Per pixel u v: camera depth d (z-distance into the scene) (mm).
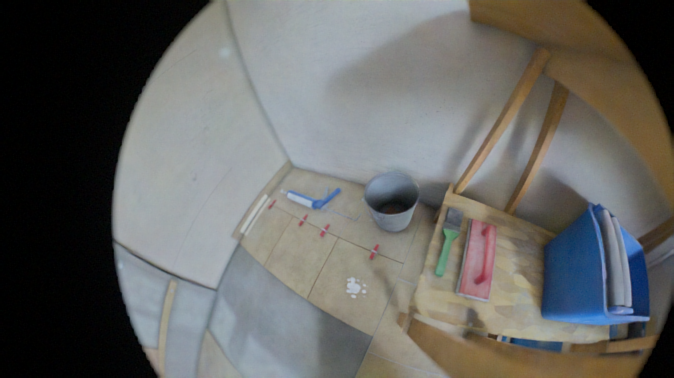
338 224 793
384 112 495
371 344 526
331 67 380
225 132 461
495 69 255
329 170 919
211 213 515
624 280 119
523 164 438
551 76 135
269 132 732
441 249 453
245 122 549
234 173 605
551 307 294
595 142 222
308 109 565
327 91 470
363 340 541
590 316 157
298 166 1013
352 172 856
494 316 350
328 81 431
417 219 803
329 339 535
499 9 67
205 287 481
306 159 904
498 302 368
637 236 235
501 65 239
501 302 368
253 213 807
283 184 950
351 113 536
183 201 334
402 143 586
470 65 275
